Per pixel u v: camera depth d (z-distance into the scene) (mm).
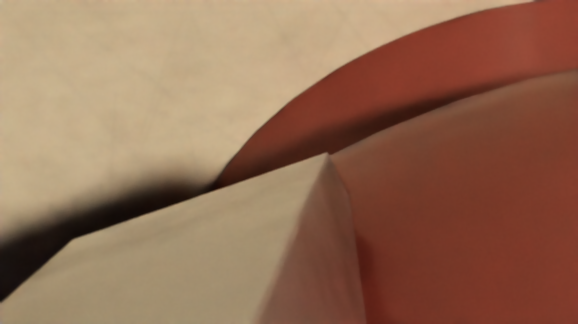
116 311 70
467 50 130
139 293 72
